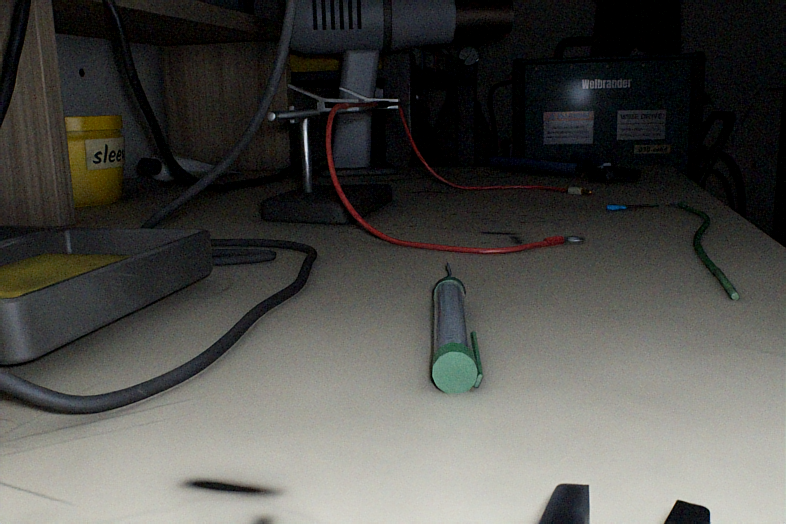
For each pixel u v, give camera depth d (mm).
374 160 1738
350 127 824
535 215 506
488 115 2497
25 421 190
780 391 197
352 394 203
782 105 2227
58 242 339
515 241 413
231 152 322
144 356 238
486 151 2183
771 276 320
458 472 159
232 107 918
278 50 300
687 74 1941
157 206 606
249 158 926
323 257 386
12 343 217
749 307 275
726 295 292
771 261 349
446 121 2170
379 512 144
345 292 313
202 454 170
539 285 316
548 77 2019
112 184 631
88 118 603
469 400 197
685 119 1963
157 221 345
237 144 319
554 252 383
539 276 332
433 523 140
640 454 164
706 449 166
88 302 246
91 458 169
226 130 926
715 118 2167
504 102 2477
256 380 215
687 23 2306
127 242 338
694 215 488
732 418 181
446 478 156
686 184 659
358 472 160
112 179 630
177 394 206
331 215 485
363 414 190
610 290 304
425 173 824
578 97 2011
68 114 768
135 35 783
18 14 413
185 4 652
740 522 137
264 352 239
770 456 162
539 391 201
